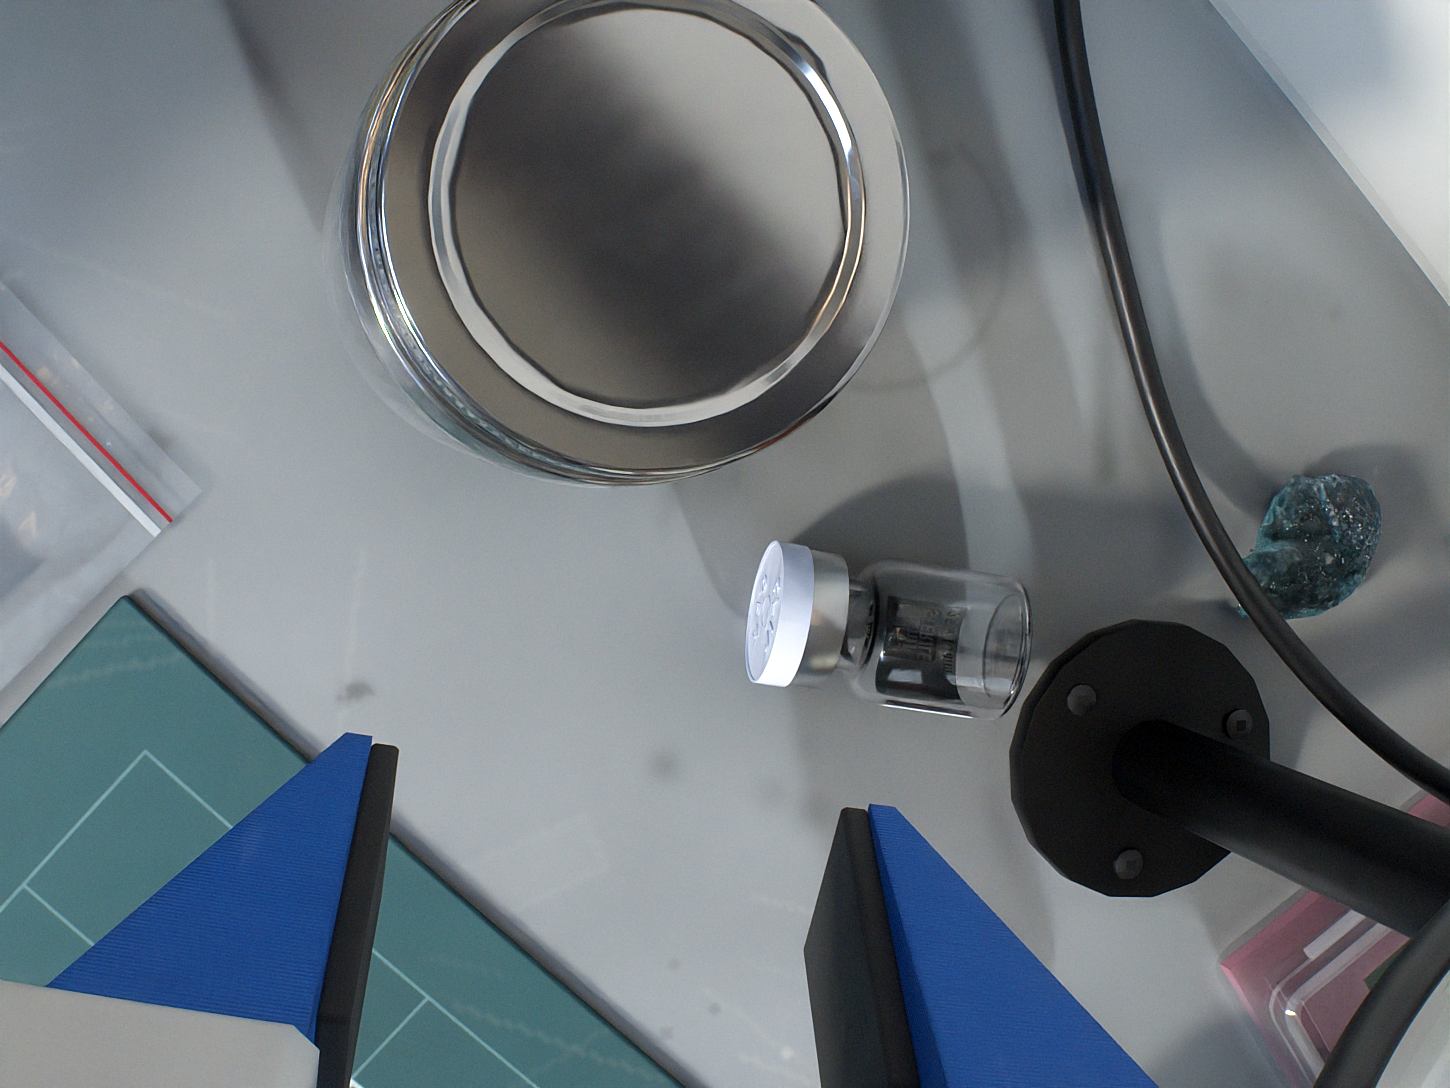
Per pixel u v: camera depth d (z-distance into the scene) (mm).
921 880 127
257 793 351
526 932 369
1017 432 385
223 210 343
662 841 374
